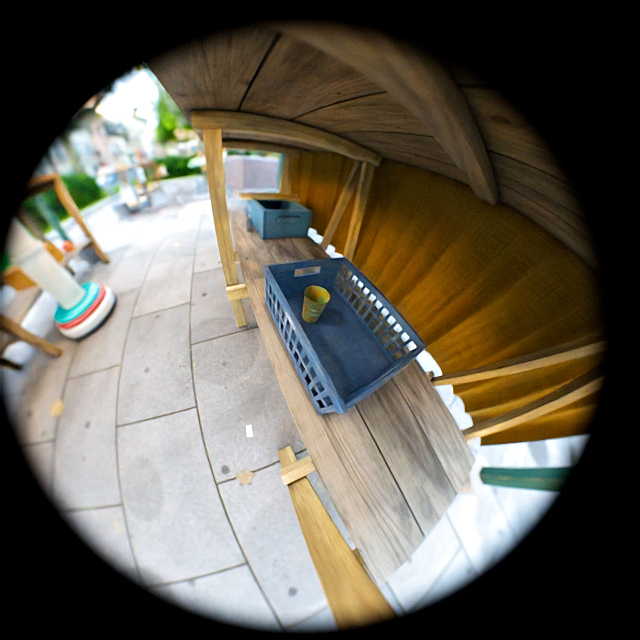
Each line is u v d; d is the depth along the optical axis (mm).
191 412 481
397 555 143
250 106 182
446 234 382
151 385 492
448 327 473
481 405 361
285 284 483
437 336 519
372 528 187
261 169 1560
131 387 459
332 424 327
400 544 159
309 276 502
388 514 205
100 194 2286
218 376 588
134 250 1014
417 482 249
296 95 135
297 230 833
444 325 496
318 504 177
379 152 373
